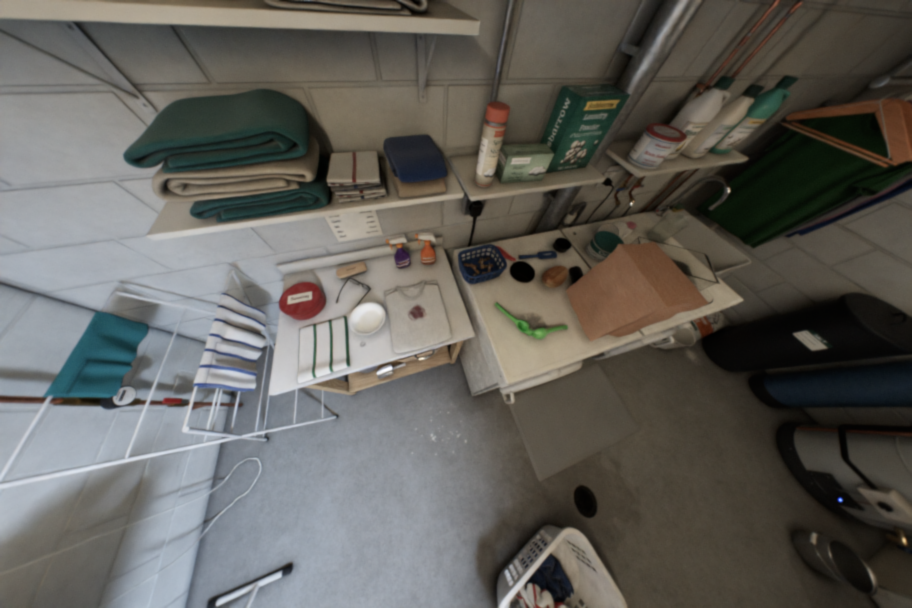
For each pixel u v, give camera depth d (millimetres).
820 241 1493
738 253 1445
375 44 549
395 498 1290
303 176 538
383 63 580
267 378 1592
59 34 416
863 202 1160
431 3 490
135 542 926
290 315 912
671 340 1342
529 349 879
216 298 1119
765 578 1212
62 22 404
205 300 1108
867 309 1244
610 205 1487
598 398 1658
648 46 663
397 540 1199
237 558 1129
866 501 1236
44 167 555
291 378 839
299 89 574
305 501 1259
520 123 826
